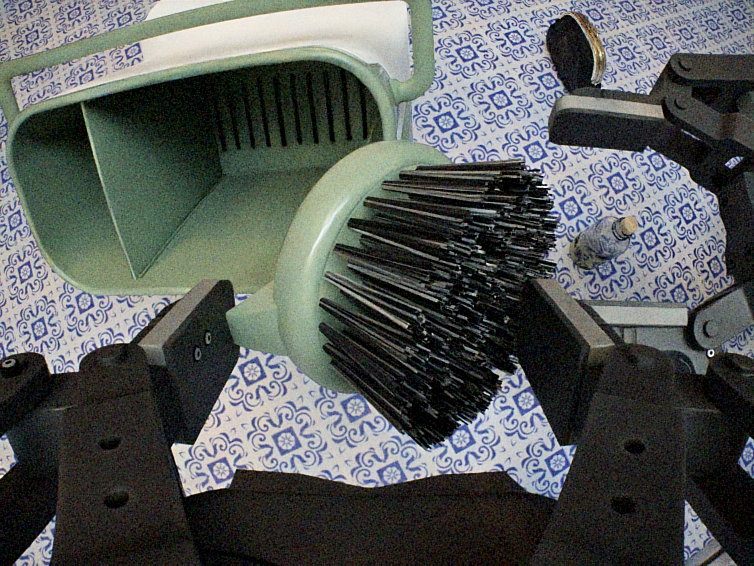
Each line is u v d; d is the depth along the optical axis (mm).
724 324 112
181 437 82
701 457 62
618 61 536
